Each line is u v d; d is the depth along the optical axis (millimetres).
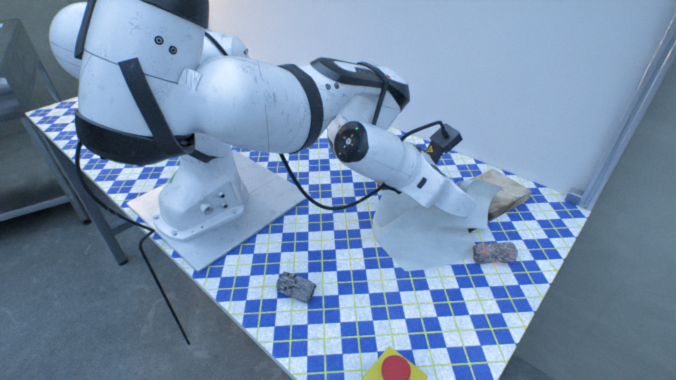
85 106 378
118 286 1718
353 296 701
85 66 370
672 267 913
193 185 801
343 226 848
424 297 696
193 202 800
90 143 386
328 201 917
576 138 843
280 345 628
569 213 867
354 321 660
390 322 657
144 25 355
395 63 1072
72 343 1503
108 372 1409
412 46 1009
